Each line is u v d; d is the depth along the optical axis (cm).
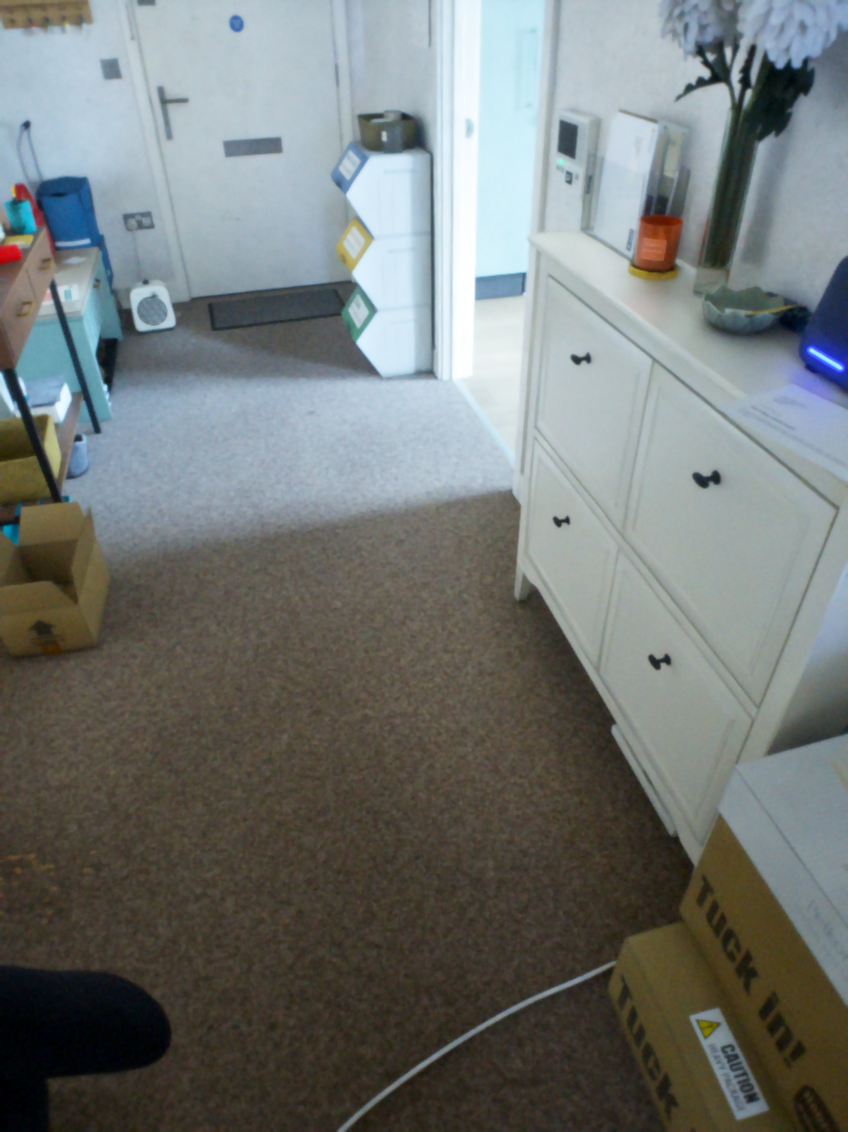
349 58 374.8
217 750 179.8
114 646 208.4
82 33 341.7
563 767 173.9
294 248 424.6
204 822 164.5
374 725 184.8
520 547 208.0
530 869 154.4
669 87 138.2
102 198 385.2
